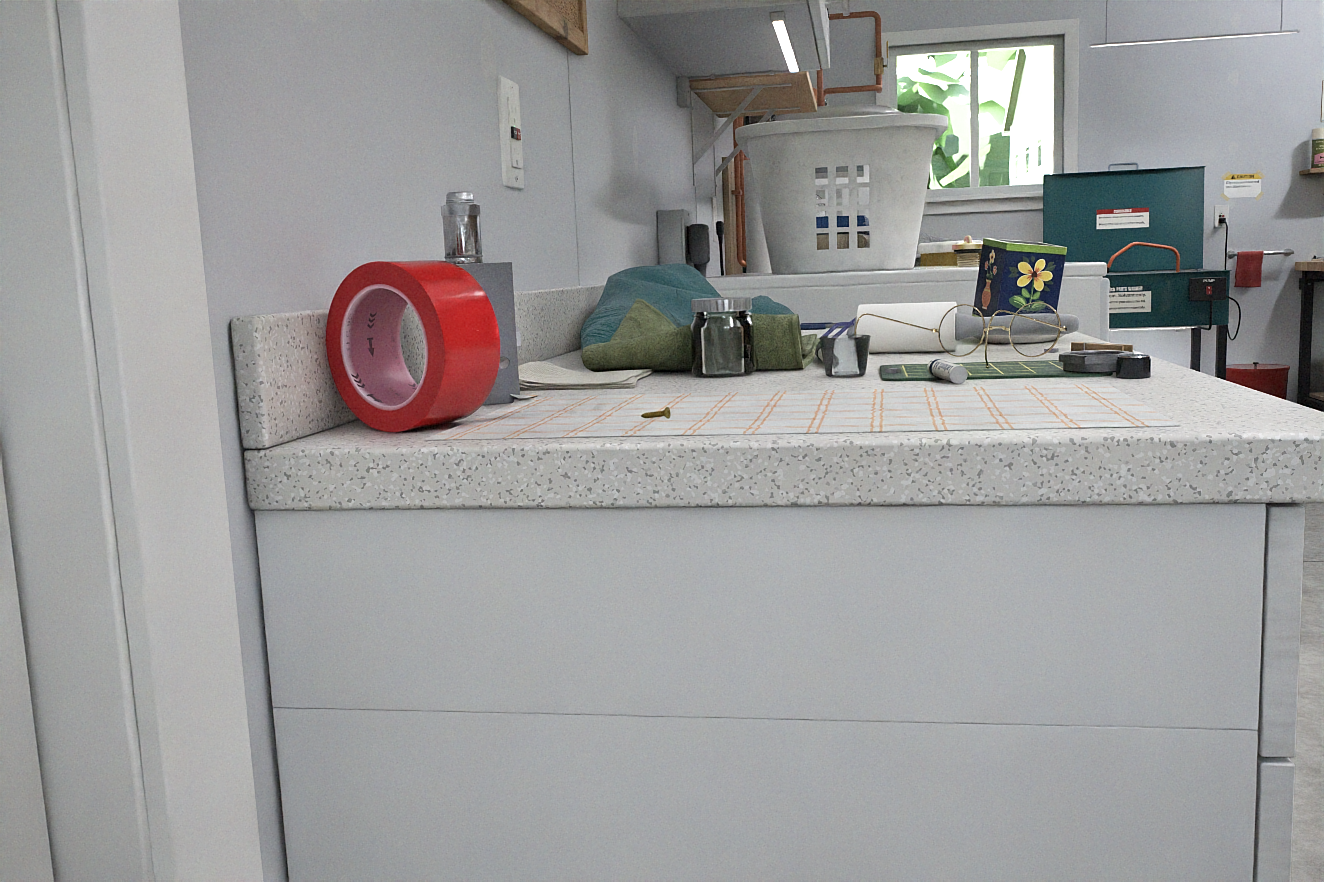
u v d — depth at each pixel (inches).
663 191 90.32
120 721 23.74
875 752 26.77
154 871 24.38
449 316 28.84
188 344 25.06
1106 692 25.71
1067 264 71.83
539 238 54.90
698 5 72.98
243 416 27.85
